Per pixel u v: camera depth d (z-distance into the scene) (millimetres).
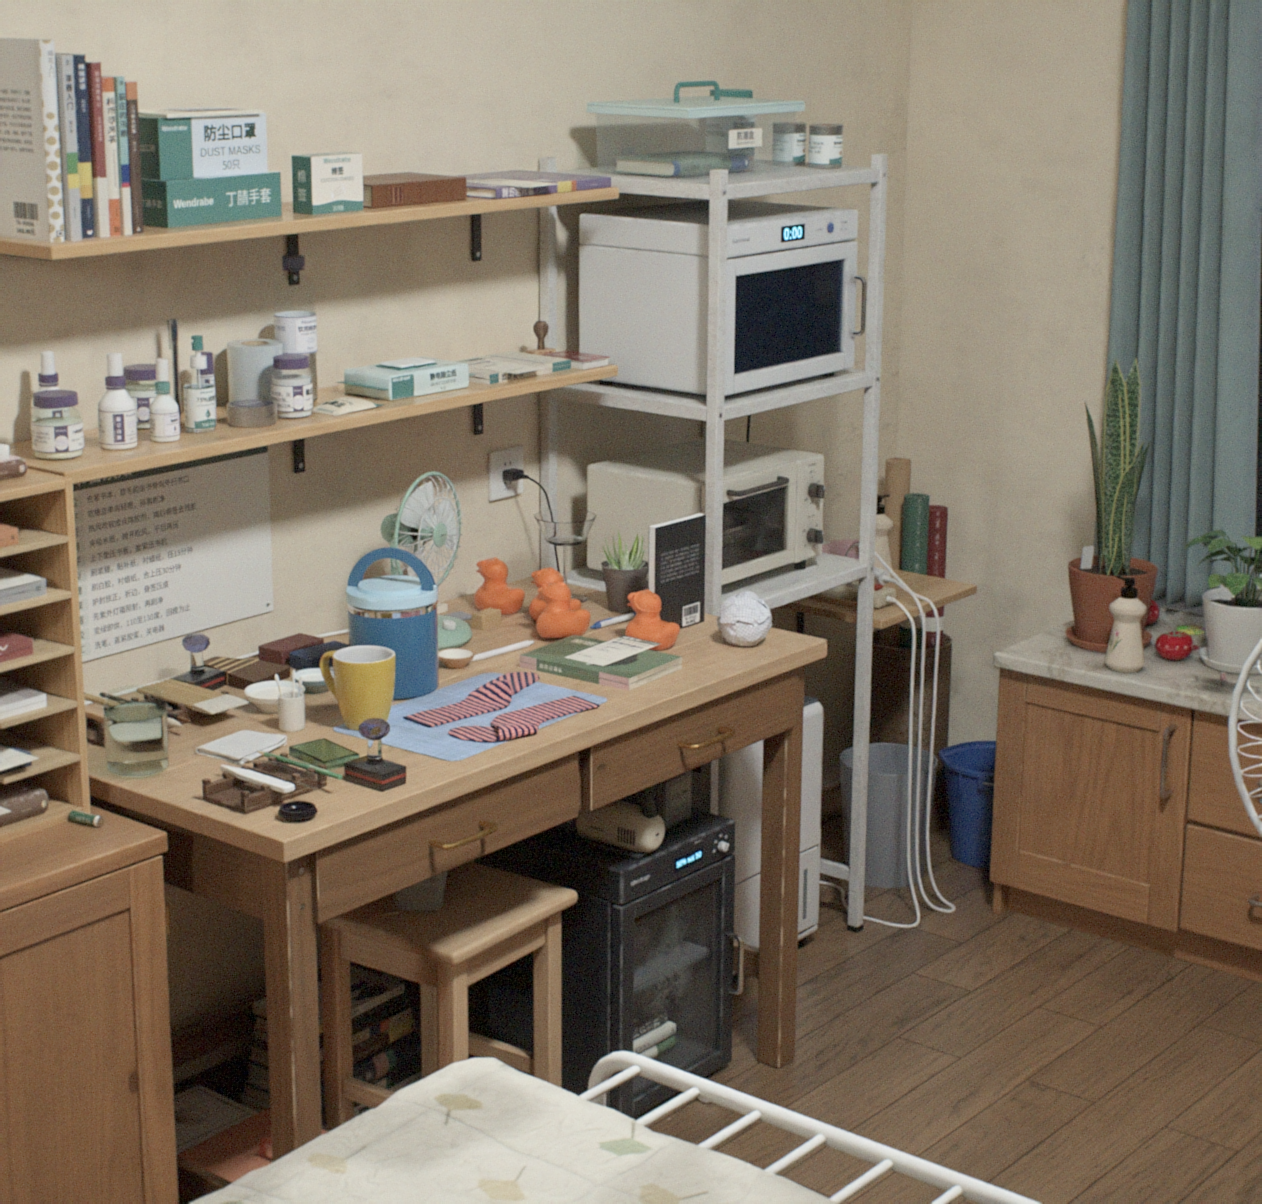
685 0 4315
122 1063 3063
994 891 4638
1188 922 4352
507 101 3986
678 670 3662
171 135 3247
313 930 3038
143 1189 3126
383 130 3771
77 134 3080
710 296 3883
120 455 3220
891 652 4969
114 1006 3036
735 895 4229
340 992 3531
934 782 4772
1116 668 4352
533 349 4040
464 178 3664
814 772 4366
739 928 4255
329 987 3532
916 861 4651
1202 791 4282
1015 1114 3831
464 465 4049
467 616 3933
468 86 3907
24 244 3074
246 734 3311
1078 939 4526
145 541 3517
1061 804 4485
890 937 4530
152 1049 3092
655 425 4450
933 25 4876
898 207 4984
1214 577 4326
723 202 3842
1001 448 4964
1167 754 4275
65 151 3064
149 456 3221
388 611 3464
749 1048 4060
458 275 3961
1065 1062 4015
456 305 3969
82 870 2947
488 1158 1638
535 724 3376
